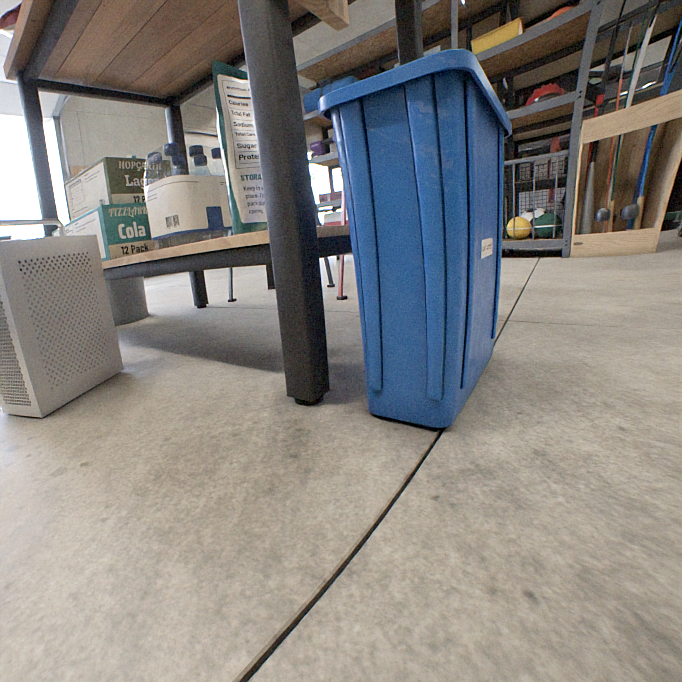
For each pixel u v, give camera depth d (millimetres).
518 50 1906
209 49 1019
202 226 736
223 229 776
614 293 920
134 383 725
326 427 458
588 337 611
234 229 600
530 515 254
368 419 461
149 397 640
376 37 2361
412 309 378
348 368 650
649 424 335
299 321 485
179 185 684
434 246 335
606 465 289
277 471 382
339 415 484
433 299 354
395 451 382
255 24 386
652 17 1636
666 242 2101
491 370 542
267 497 342
